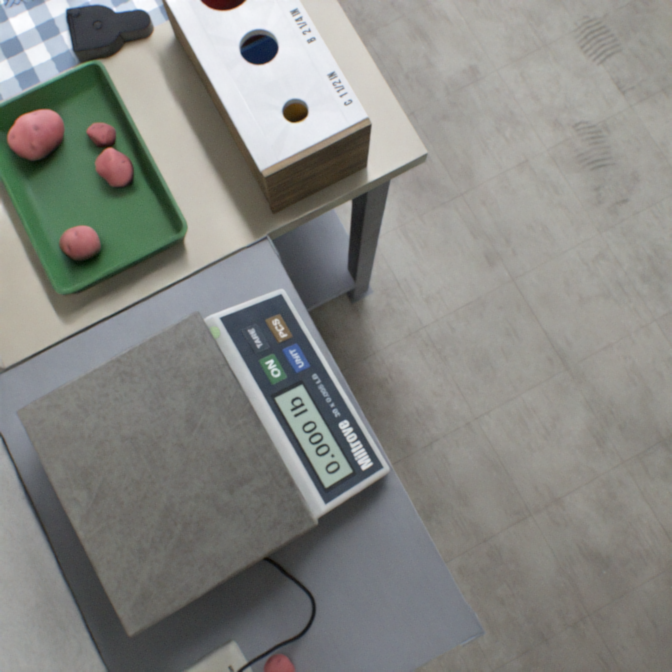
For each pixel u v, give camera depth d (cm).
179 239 100.3
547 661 176.8
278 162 90.5
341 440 83.8
